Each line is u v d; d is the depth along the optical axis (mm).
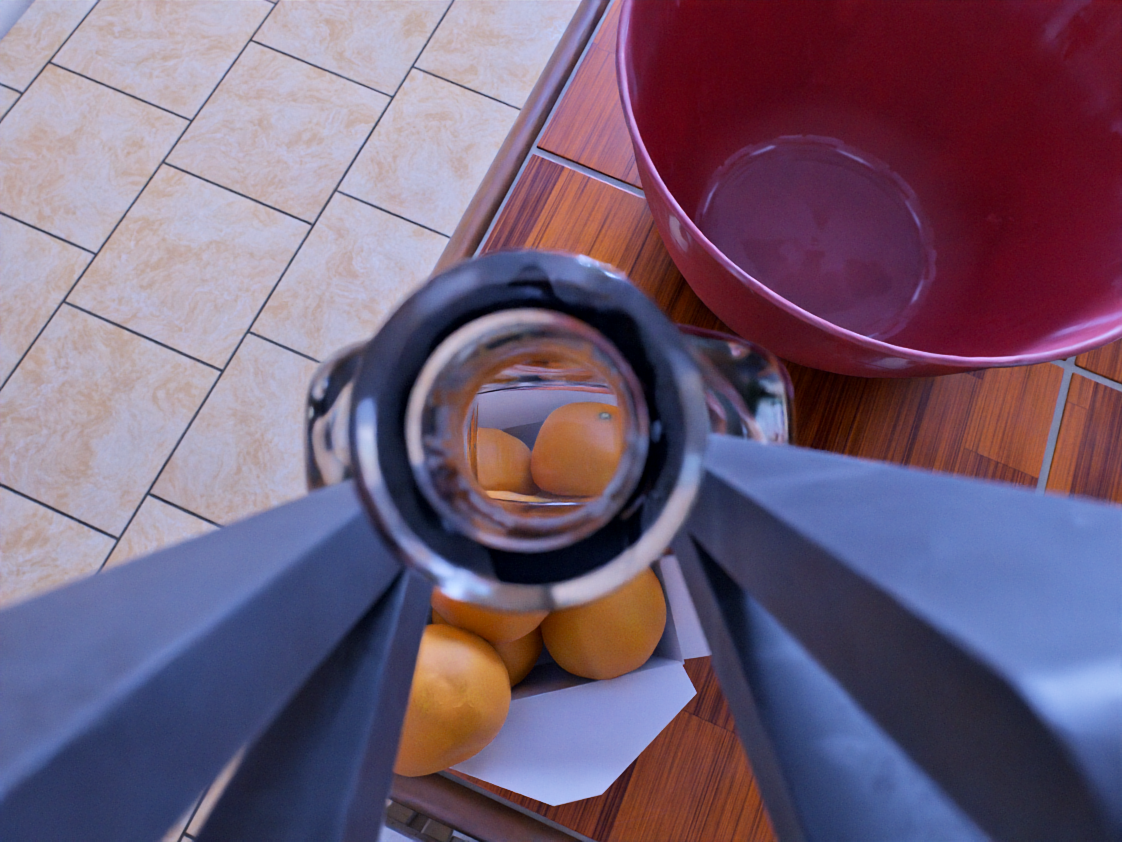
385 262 1464
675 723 400
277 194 1494
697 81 454
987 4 432
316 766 70
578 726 320
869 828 62
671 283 477
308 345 1405
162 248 1446
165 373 1373
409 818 424
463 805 383
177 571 58
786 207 492
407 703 84
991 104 456
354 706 74
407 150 1541
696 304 473
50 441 1325
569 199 490
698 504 80
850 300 475
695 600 89
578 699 334
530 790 294
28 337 1378
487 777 302
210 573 57
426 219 1497
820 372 465
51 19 1585
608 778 294
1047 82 429
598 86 518
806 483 63
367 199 1503
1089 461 458
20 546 1270
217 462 1331
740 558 68
